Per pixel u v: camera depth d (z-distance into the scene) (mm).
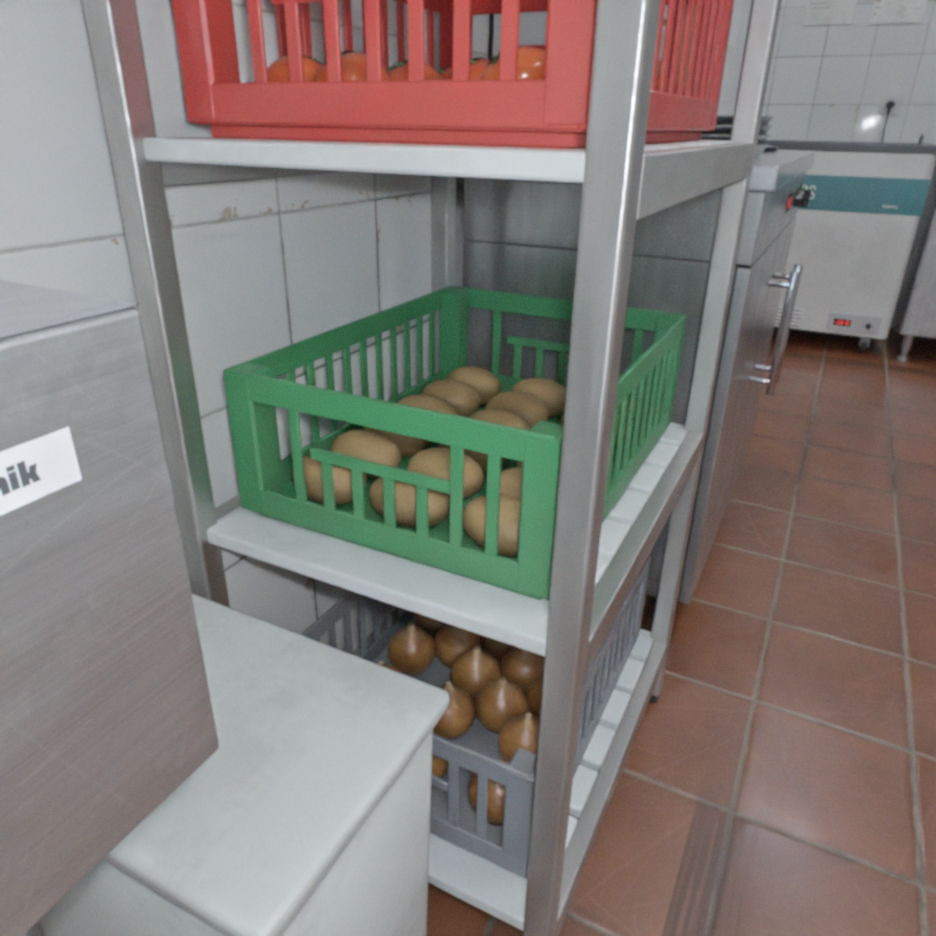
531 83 477
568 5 448
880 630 1451
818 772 1129
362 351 919
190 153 581
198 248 750
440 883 815
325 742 577
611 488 772
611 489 771
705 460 1177
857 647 1403
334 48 532
